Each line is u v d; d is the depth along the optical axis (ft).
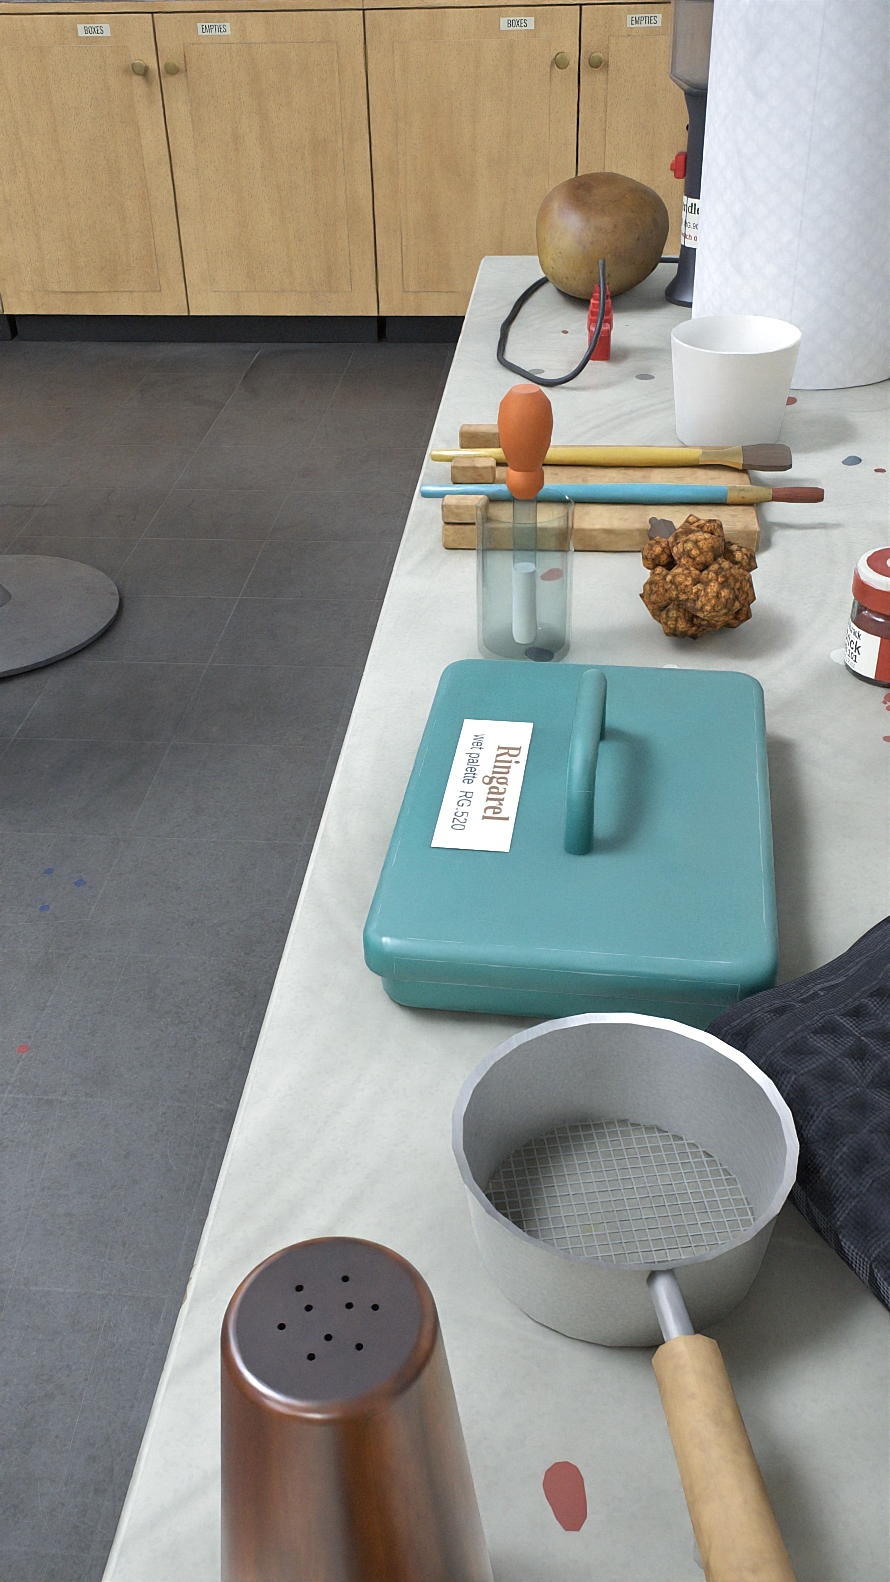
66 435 10.076
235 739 6.739
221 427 10.128
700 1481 0.823
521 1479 0.945
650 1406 0.985
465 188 10.769
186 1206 4.498
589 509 2.121
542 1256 0.979
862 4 2.291
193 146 10.805
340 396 10.587
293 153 10.755
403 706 1.752
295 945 1.390
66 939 5.578
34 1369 4.049
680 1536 0.912
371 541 8.503
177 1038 5.111
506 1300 1.056
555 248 2.984
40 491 9.261
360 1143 1.183
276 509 8.927
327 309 11.359
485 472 2.194
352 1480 0.659
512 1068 1.133
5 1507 3.727
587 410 2.574
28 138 10.887
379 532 8.604
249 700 7.030
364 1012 1.311
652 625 1.904
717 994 1.226
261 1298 0.689
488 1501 0.934
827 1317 1.038
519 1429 0.973
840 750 1.644
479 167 10.681
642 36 10.122
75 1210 4.499
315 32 10.313
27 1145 4.723
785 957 1.356
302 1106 1.218
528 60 10.270
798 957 1.356
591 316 2.756
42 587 7.850
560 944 1.247
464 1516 0.733
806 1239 1.093
